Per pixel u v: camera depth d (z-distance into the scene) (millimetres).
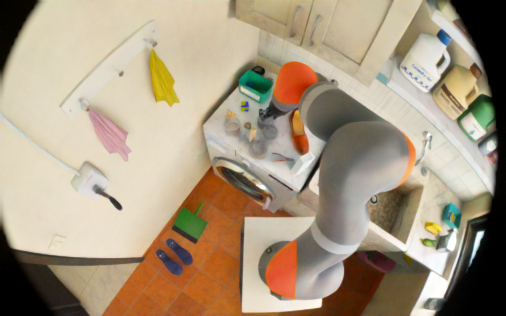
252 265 940
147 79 724
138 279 1605
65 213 633
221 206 1912
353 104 472
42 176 474
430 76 622
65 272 1509
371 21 542
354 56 696
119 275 1596
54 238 596
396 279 1370
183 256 1670
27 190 424
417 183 1147
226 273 1689
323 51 760
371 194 362
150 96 794
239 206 1918
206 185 1979
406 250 965
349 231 411
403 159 338
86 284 1503
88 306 1401
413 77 689
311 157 1013
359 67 710
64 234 660
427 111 675
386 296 1325
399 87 705
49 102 406
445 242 877
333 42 707
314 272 496
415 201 1124
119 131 660
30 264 1212
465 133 640
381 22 520
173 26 667
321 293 528
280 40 1207
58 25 311
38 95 361
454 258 845
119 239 1139
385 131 348
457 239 924
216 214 1885
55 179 534
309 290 525
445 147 934
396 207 1296
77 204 686
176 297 1574
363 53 660
